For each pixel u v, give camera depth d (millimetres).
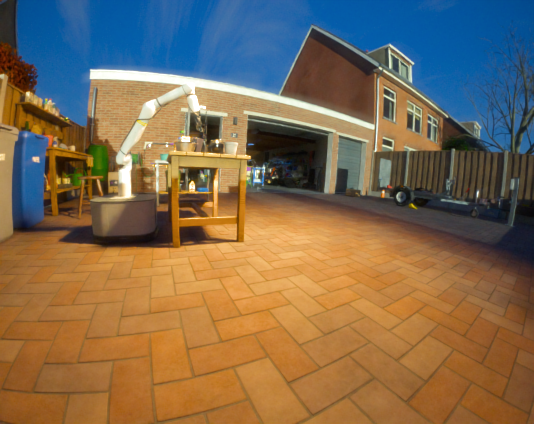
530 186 3508
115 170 4488
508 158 3980
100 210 1245
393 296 878
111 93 4065
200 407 376
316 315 757
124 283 854
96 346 482
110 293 760
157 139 4801
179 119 4933
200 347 565
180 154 1247
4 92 1192
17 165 1224
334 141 7250
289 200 4594
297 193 6782
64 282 766
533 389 255
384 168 5944
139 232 1377
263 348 584
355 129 7616
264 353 561
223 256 1288
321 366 516
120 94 4167
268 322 705
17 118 1508
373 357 537
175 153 1232
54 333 474
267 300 844
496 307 692
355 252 1472
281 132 9614
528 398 240
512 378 329
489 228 2673
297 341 617
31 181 1404
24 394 248
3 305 489
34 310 536
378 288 956
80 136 3718
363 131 7835
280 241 1656
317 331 664
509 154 3940
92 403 314
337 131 7232
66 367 379
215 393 418
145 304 731
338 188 8084
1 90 1135
